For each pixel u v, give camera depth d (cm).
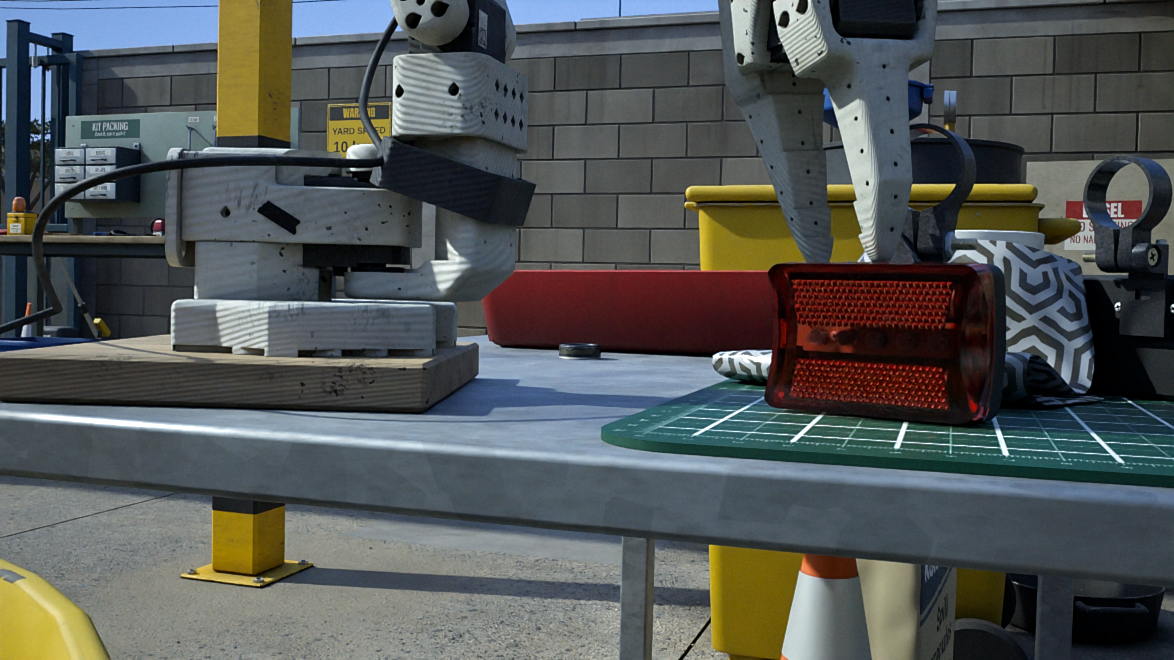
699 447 27.0
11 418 32.5
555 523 27.2
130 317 746.4
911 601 127.0
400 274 39.7
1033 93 565.5
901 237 35.0
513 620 218.3
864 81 33.1
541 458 27.3
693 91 621.3
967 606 169.7
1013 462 25.2
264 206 38.8
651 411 34.1
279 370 34.3
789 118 37.3
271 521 247.2
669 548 282.2
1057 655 110.5
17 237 393.7
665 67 625.9
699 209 179.9
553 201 649.4
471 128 37.2
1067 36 559.9
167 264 735.9
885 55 33.5
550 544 283.5
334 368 34.3
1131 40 550.5
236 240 38.9
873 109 33.1
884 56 33.5
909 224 35.1
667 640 208.1
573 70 643.0
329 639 203.9
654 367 57.0
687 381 48.8
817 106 37.8
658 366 57.8
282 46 245.2
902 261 34.9
